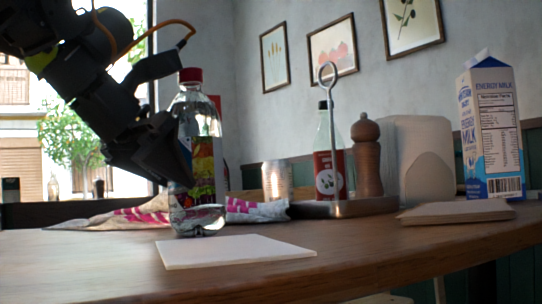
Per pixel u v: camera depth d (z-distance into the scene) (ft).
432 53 7.220
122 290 0.855
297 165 10.346
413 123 2.892
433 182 2.923
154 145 1.572
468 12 6.591
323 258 1.125
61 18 1.465
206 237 1.850
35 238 2.106
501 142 2.506
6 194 6.999
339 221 2.225
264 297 0.931
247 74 12.193
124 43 1.753
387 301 4.430
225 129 12.424
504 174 2.494
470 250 1.282
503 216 1.558
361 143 2.556
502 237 1.373
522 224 1.451
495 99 2.523
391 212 2.509
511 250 1.397
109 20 1.694
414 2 7.456
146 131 1.584
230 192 5.021
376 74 8.300
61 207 4.282
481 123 2.521
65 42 1.632
